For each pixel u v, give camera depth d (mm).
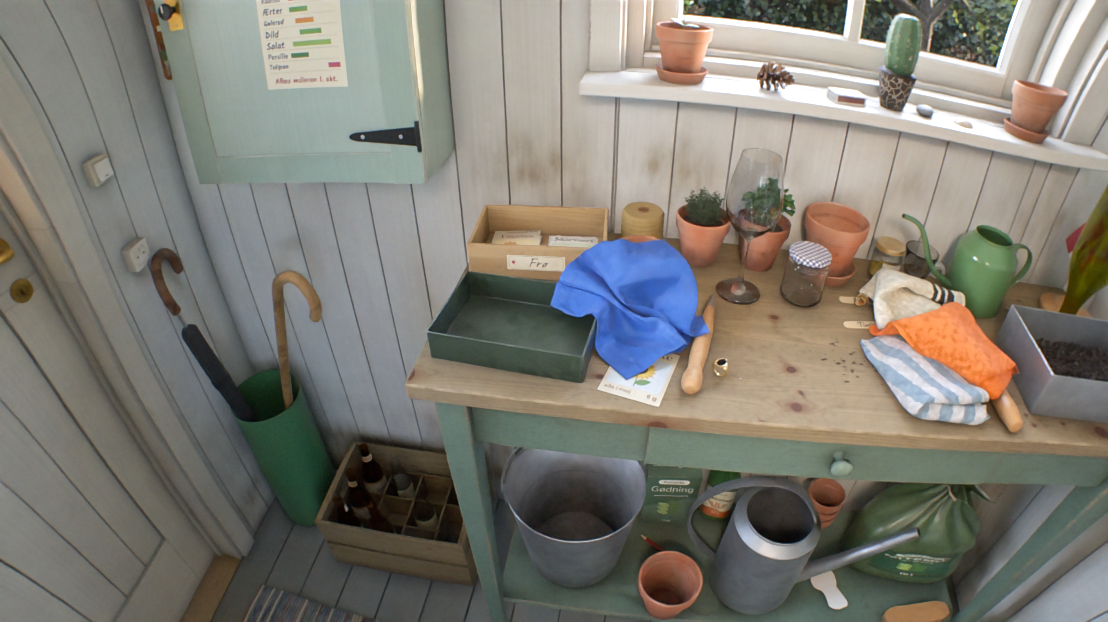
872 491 1393
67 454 943
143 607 1131
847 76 864
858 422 683
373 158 881
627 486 1232
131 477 1123
